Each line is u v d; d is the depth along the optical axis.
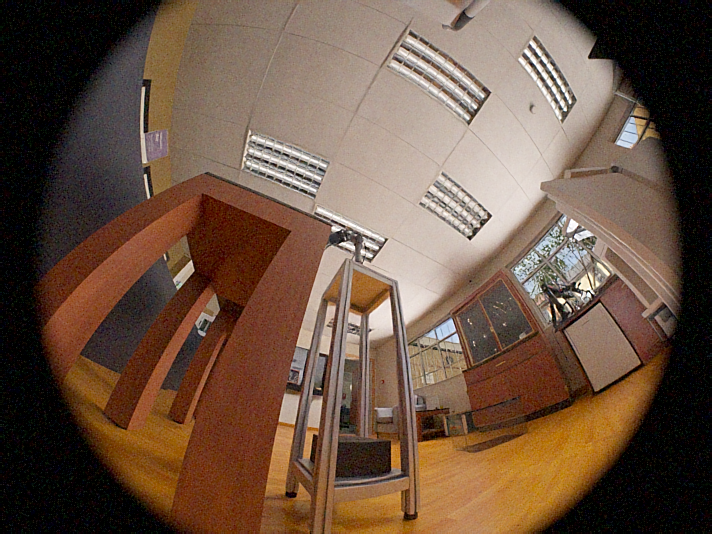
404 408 0.434
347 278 0.731
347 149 1.781
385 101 1.414
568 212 0.299
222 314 1.135
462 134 1.540
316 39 0.962
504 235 2.337
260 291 0.335
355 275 0.815
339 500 0.182
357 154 1.814
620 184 0.185
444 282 3.074
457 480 0.339
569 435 0.253
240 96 1.298
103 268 0.147
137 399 0.226
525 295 1.878
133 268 0.236
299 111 1.491
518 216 2.091
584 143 1.082
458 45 0.881
